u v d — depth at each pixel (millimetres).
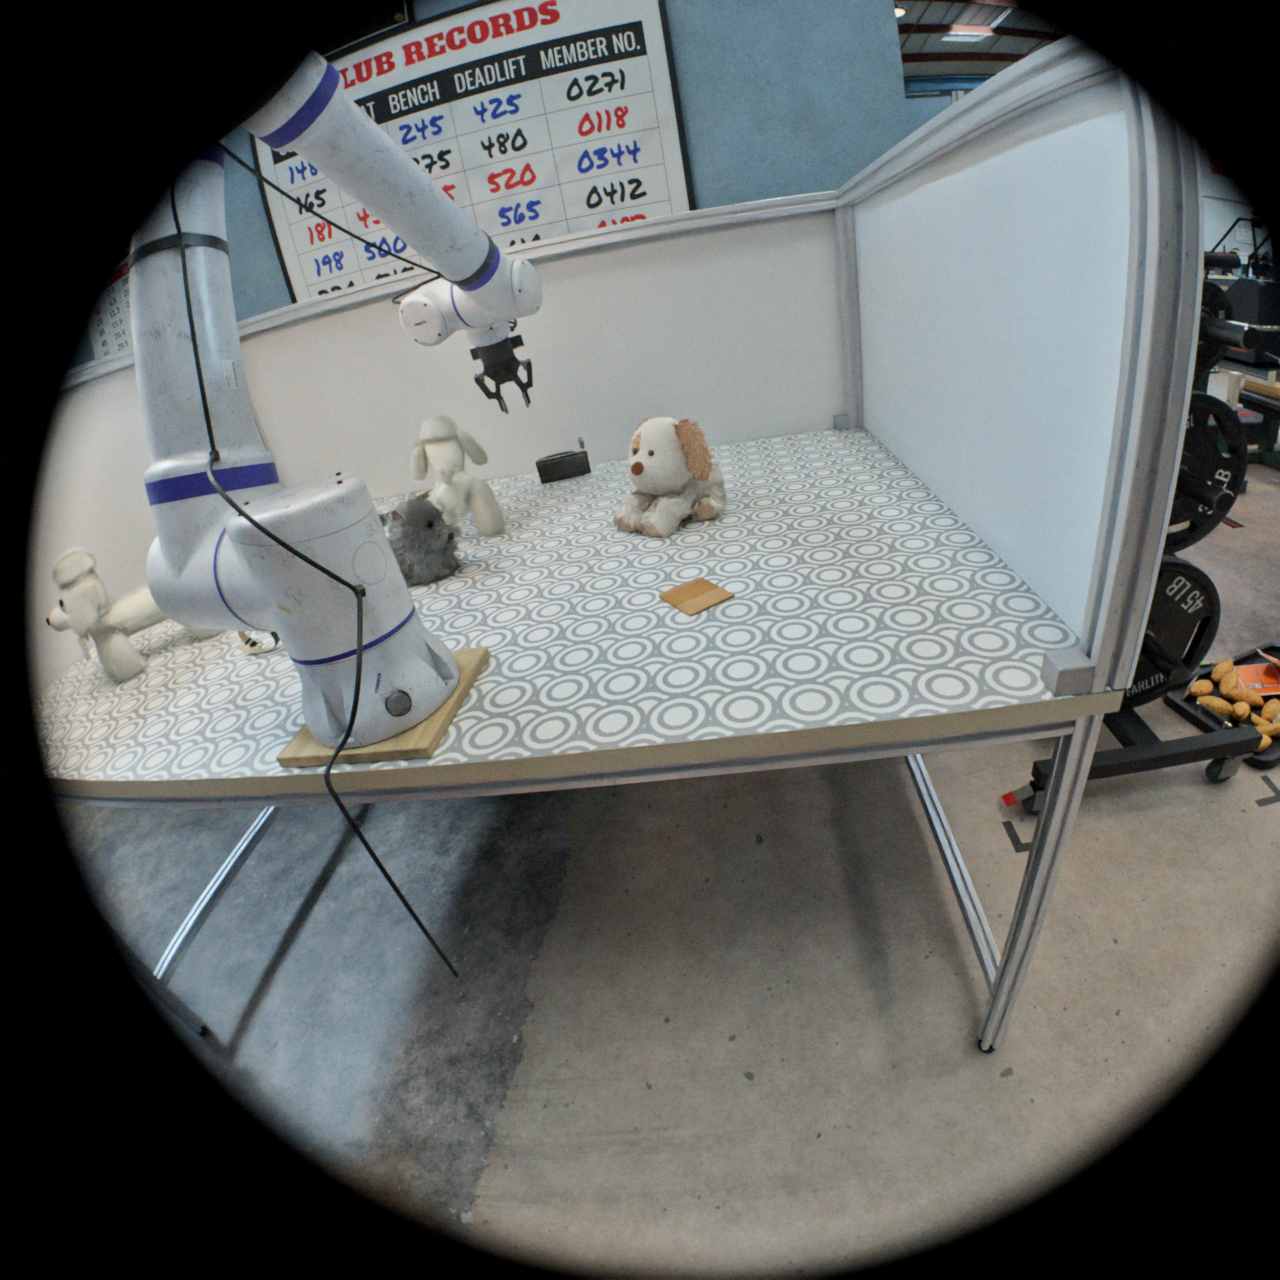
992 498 876
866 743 623
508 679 785
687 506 1169
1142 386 444
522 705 728
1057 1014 1053
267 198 1462
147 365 576
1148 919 1175
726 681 708
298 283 1583
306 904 1553
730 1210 860
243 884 1634
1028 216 631
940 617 760
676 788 1778
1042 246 617
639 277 1544
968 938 1235
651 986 1256
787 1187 882
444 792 685
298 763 674
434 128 1398
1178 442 461
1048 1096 925
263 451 688
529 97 1368
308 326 1597
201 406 611
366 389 1689
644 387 1684
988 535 910
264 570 580
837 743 624
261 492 674
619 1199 893
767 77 1349
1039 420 699
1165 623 1391
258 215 1491
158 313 562
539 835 1691
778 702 659
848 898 1377
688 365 1653
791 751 630
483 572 1138
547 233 1533
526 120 1395
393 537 1101
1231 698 1670
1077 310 576
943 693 630
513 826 1735
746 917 1375
